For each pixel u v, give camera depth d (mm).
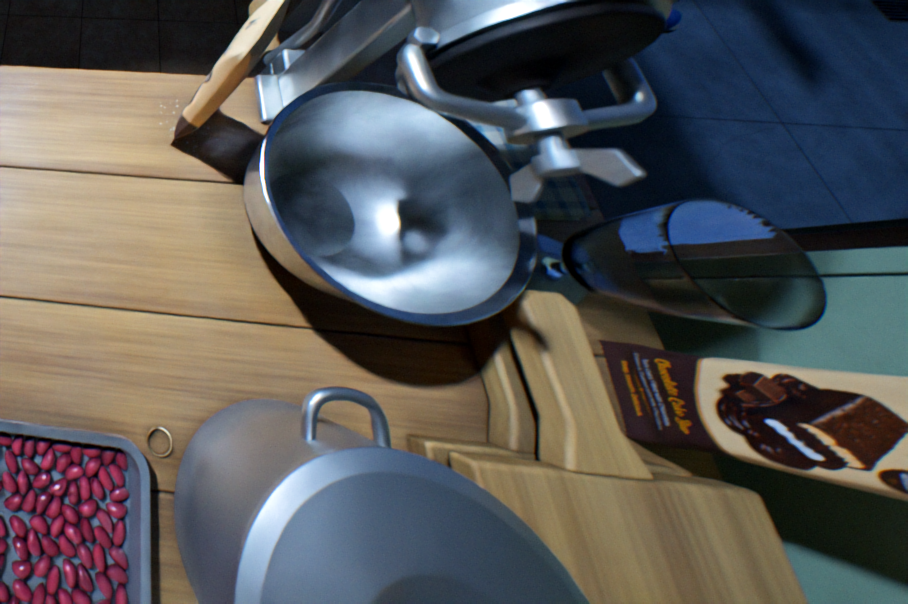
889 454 178
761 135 1130
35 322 326
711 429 231
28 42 1432
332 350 304
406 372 295
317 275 240
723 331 286
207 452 256
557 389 244
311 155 352
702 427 235
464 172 280
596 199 1089
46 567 255
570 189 334
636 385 270
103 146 386
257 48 234
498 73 186
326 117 327
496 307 227
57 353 316
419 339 312
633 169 146
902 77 1174
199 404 296
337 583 163
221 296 325
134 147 384
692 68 1230
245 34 242
